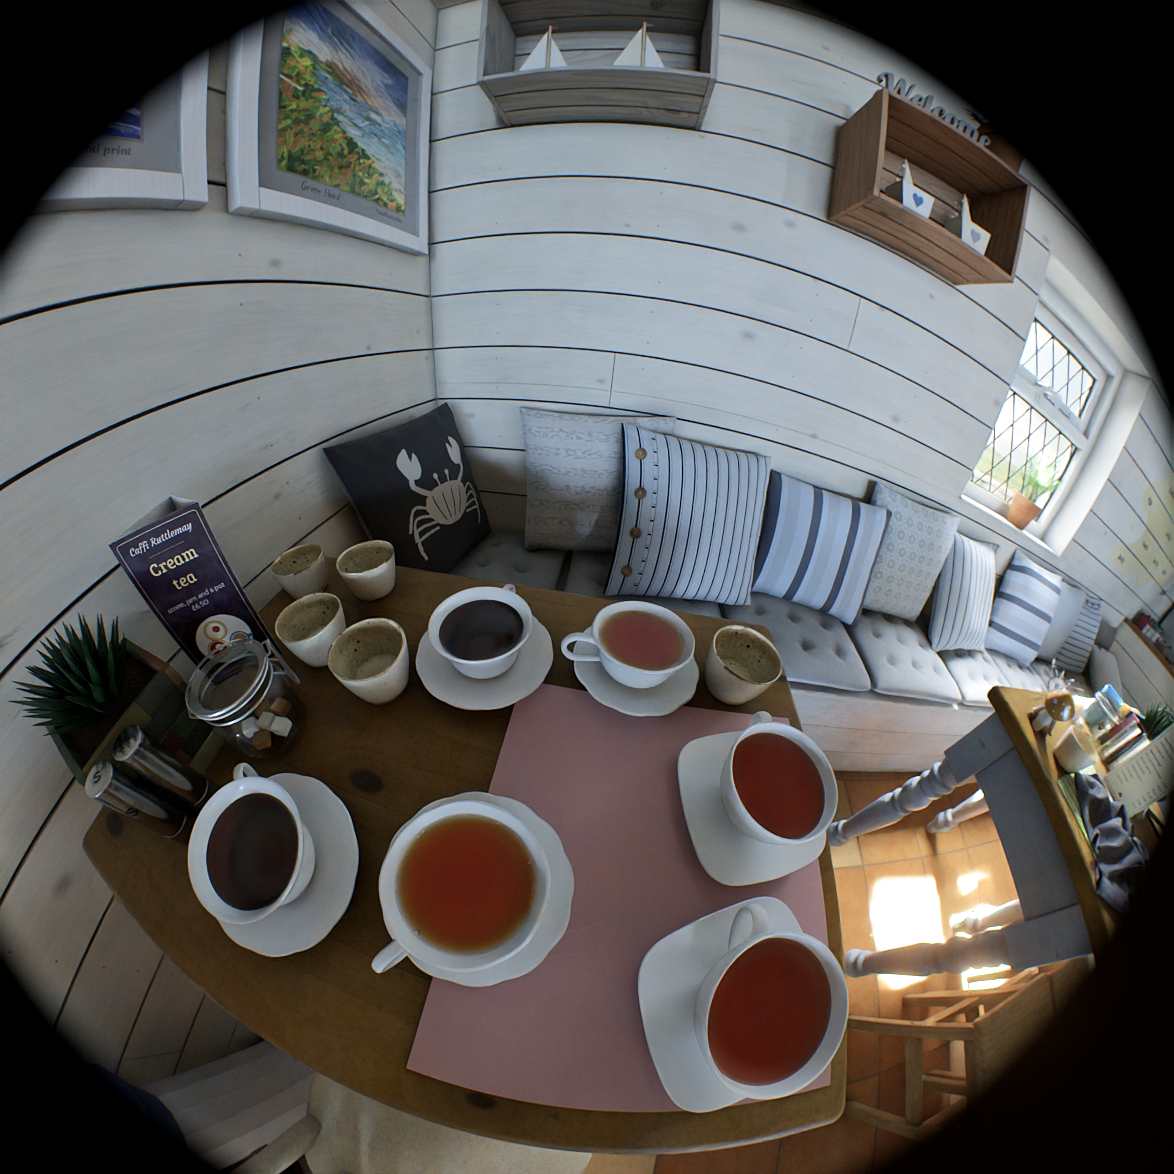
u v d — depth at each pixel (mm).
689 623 433
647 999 135
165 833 152
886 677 665
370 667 339
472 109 331
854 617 794
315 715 299
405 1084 89
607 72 194
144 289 146
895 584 757
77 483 158
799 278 488
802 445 753
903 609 800
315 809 220
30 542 117
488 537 1035
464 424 936
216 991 97
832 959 108
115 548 170
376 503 623
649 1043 112
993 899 421
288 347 386
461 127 367
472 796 240
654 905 194
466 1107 83
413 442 675
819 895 181
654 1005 132
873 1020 290
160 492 266
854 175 233
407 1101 80
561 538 937
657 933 178
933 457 619
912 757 837
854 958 436
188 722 213
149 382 204
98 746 139
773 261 483
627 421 780
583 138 375
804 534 778
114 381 162
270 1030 92
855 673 675
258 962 126
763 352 635
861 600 768
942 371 470
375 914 178
